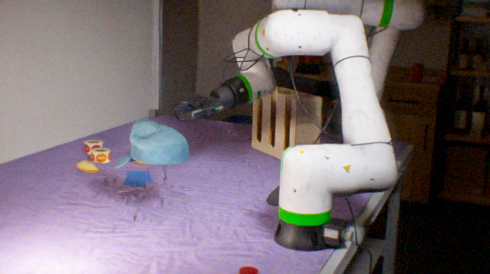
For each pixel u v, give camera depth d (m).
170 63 5.067
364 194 2.090
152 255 1.554
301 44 1.752
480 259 3.414
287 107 2.486
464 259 3.408
